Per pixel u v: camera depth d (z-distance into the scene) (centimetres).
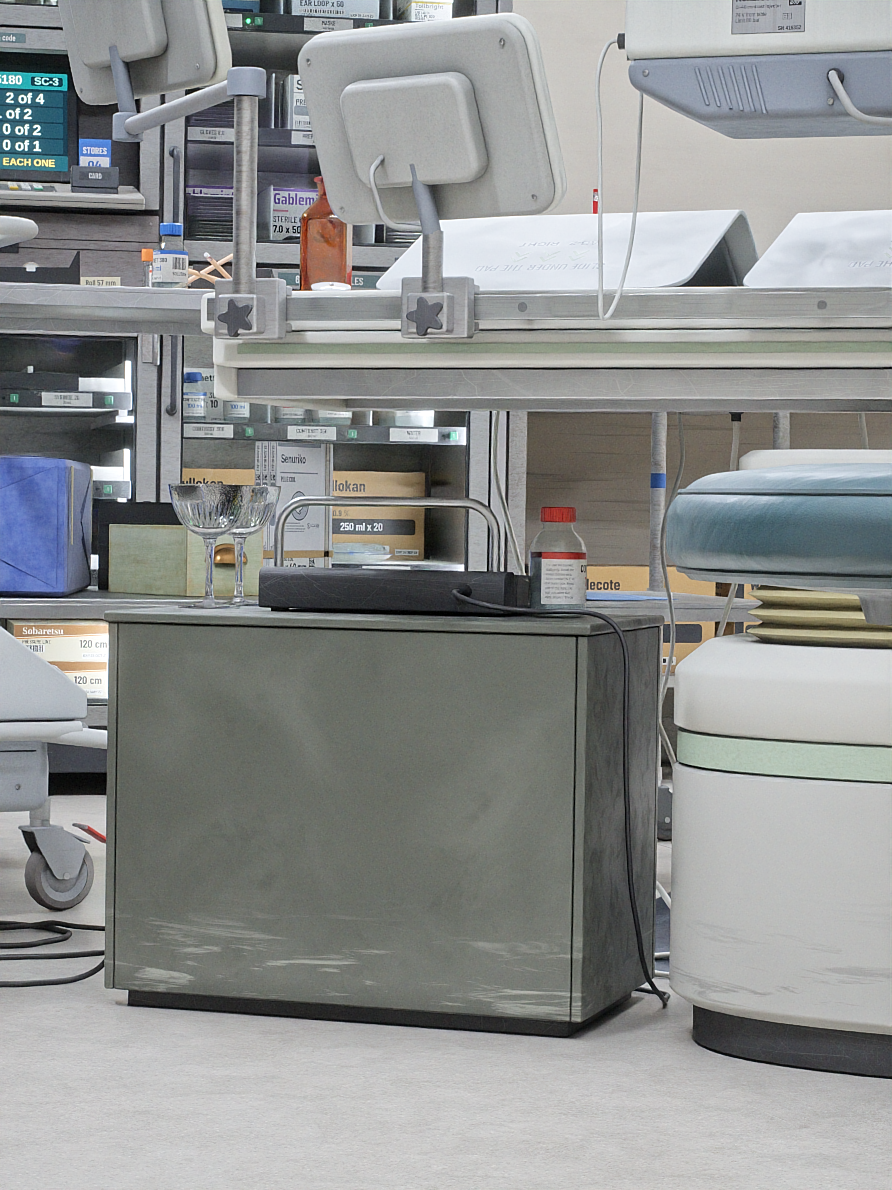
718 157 648.9
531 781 304.7
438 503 319.9
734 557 145.9
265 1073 284.6
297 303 299.8
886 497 139.9
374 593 321.0
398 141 288.3
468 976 307.4
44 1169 242.0
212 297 307.7
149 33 326.8
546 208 285.3
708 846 296.0
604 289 293.8
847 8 268.5
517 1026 308.0
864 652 286.8
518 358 296.7
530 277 306.2
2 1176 239.3
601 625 306.1
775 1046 292.4
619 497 646.9
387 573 320.8
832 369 293.1
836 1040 288.6
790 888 289.2
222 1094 274.1
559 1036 306.7
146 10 326.3
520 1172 243.7
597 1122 264.1
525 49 279.4
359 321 302.0
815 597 290.1
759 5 271.1
